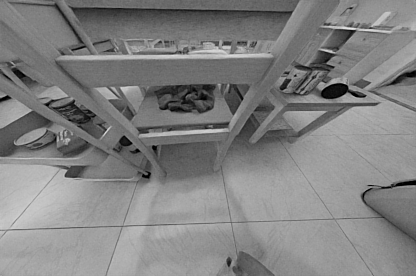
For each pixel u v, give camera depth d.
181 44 3.646
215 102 0.429
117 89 0.371
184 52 2.668
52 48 0.133
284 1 0.278
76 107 0.410
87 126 0.446
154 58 0.143
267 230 0.494
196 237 0.475
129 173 0.582
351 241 0.473
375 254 0.448
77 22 0.239
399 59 1.232
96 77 0.157
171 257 0.435
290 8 0.288
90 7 0.279
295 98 0.471
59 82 0.152
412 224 0.450
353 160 0.743
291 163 0.722
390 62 1.288
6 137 0.354
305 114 1.091
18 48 0.115
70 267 0.415
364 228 0.503
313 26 0.122
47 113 0.196
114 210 0.537
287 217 0.527
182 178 0.647
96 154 0.310
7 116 1.012
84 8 0.305
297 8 0.121
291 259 0.436
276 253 0.446
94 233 0.480
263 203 0.565
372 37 1.212
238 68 0.165
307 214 0.536
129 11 0.311
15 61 1.410
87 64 0.141
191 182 0.632
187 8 0.284
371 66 1.370
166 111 0.384
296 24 0.123
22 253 0.437
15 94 0.161
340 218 0.527
